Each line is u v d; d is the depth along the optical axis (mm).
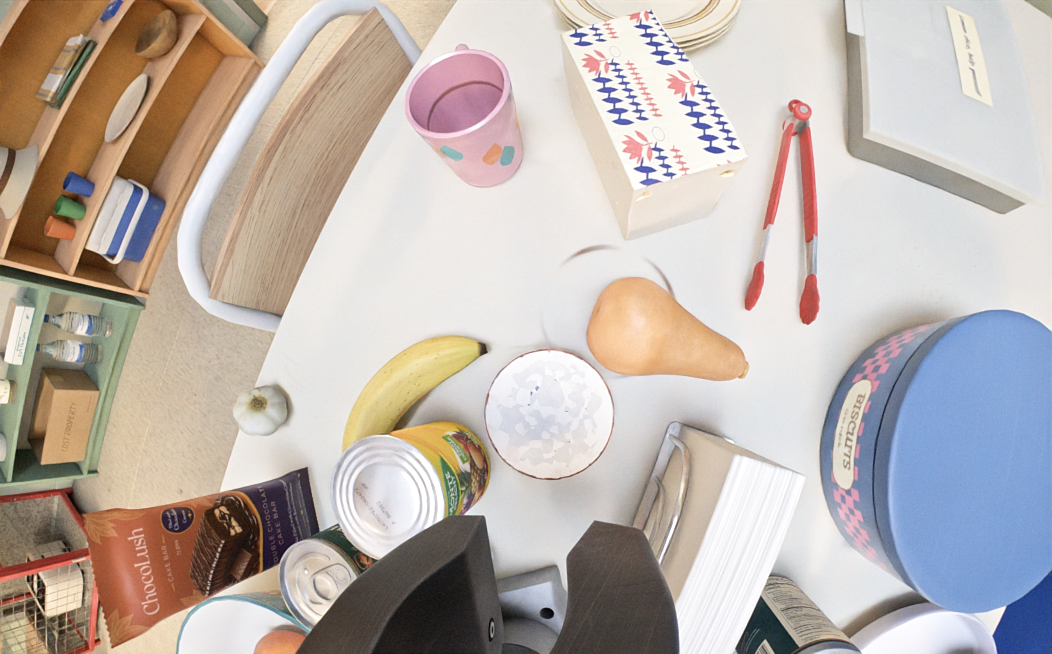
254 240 364
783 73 315
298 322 363
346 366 347
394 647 76
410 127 374
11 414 968
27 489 1149
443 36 387
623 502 288
